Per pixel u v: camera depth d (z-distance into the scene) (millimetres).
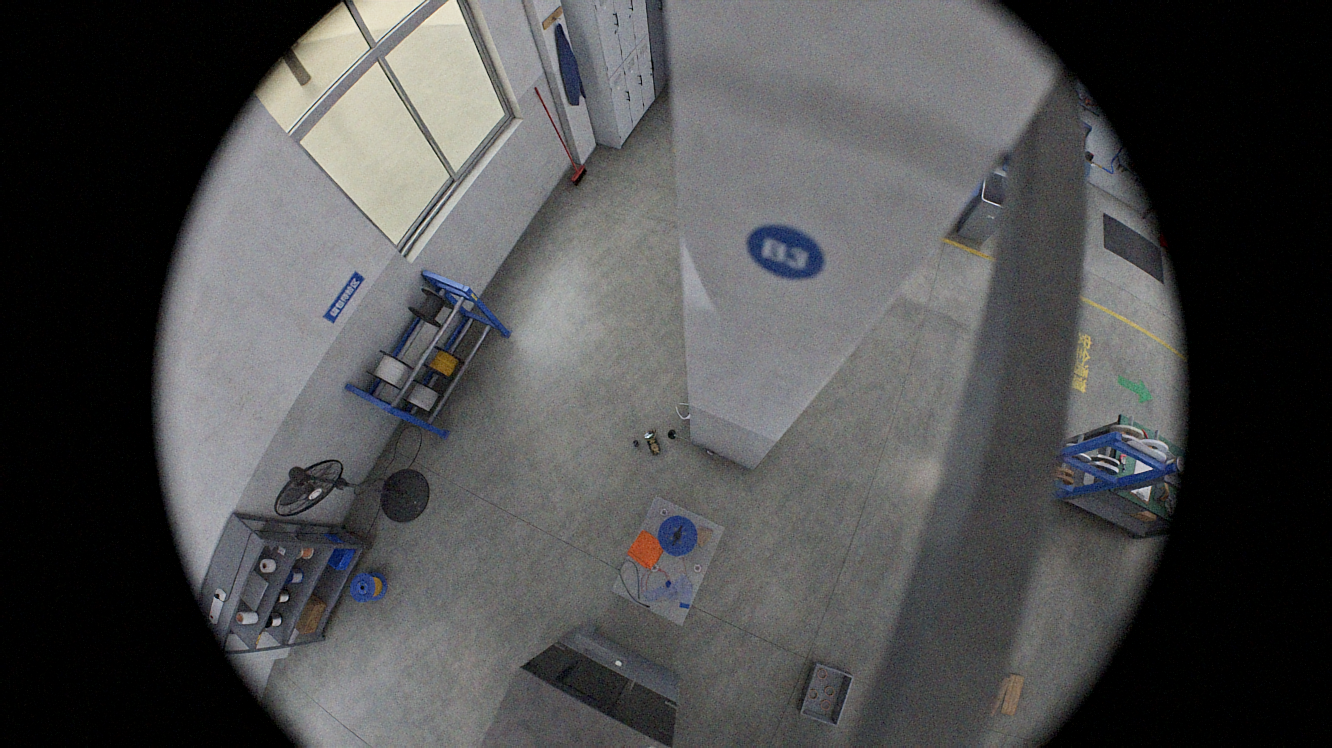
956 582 457
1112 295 4223
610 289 4531
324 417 3327
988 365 574
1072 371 523
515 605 3624
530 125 4165
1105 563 3406
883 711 452
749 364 1862
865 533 3657
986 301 658
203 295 2126
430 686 3435
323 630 3603
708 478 3875
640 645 3482
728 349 1817
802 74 688
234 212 2119
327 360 3165
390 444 4133
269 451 2942
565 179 5036
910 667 443
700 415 2972
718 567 3641
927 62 578
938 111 638
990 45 508
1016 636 433
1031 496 479
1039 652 3237
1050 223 596
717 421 2922
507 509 3883
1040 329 544
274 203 2336
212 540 2638
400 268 3485
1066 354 531
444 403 4109
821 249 1059
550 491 3914
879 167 785
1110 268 4329
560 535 3790
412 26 2695
